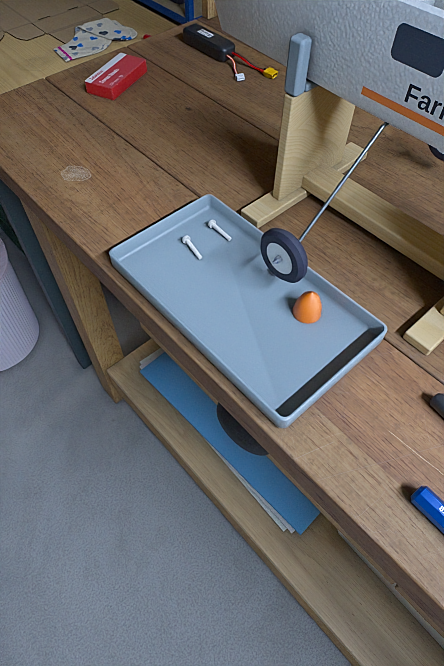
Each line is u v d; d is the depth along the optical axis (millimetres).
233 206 585
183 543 1194
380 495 385
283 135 503
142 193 597
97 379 1460
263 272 519
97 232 557
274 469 1084
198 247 540
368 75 410
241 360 454
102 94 719
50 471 1296
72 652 1063
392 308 495
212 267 523
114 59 751
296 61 437
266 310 489
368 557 510
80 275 960
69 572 1155
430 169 629
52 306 1224
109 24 1150
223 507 1073
